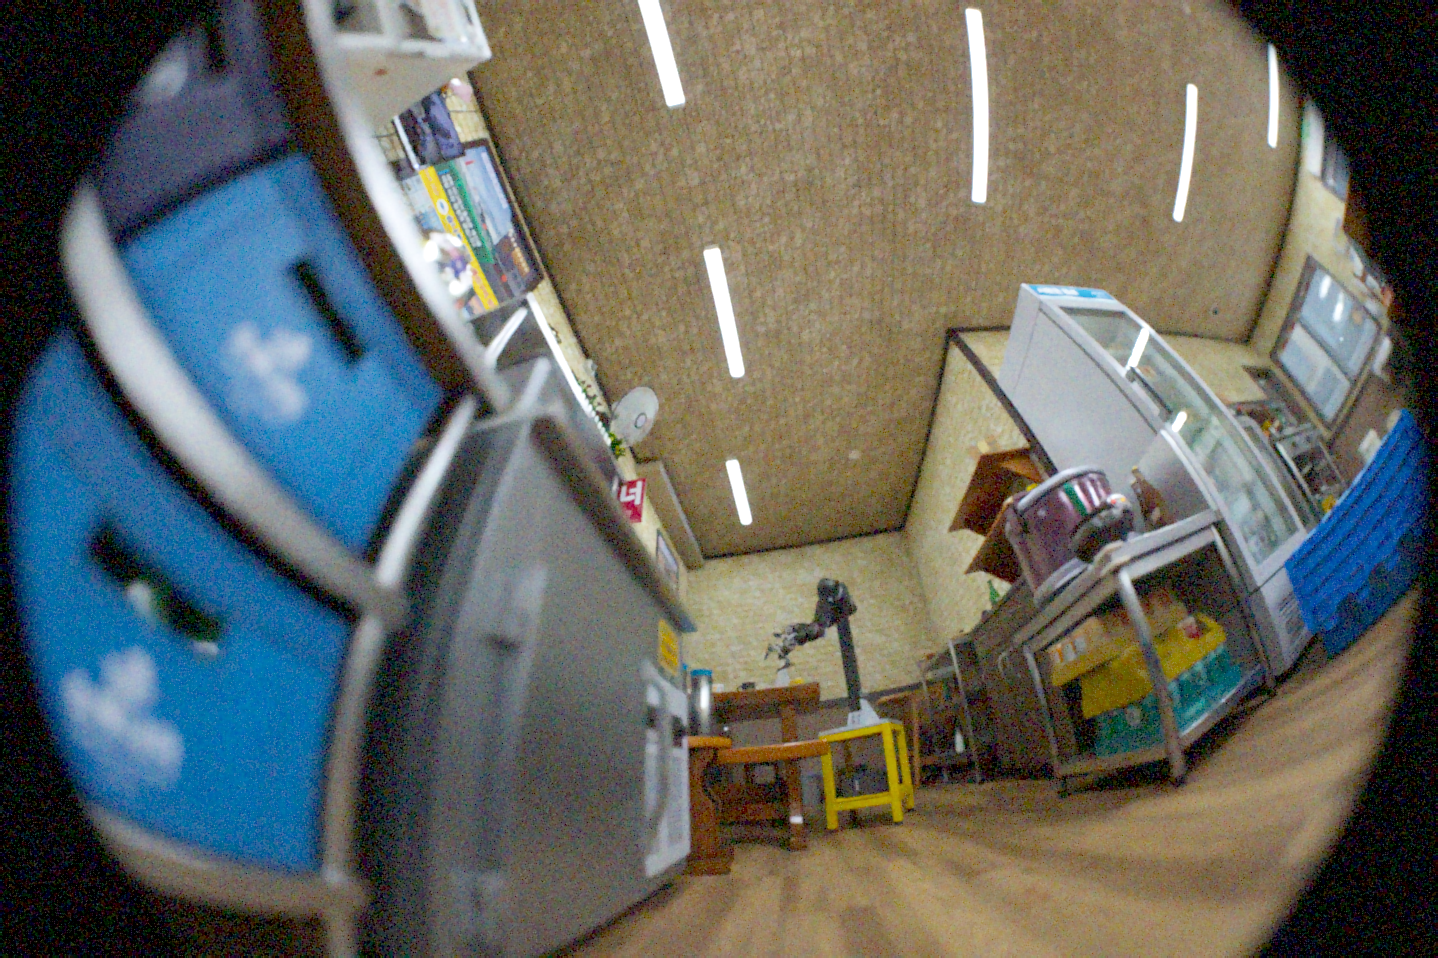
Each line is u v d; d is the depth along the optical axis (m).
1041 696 0.920
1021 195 1.514
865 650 3.452
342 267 0.249
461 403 0.470
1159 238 1.378
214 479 0.133
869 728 1.458
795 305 2.232
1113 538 0.654
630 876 0.447
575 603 0.534
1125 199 1.278
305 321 0.218
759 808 1.255
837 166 1.569
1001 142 1.292
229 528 0.210
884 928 0.352
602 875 0.383
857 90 1.227
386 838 0.208
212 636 0.202
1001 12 0.646
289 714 0.161
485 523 0.439
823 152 1.514
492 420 0.576
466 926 0.177
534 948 0.208
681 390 2.706
